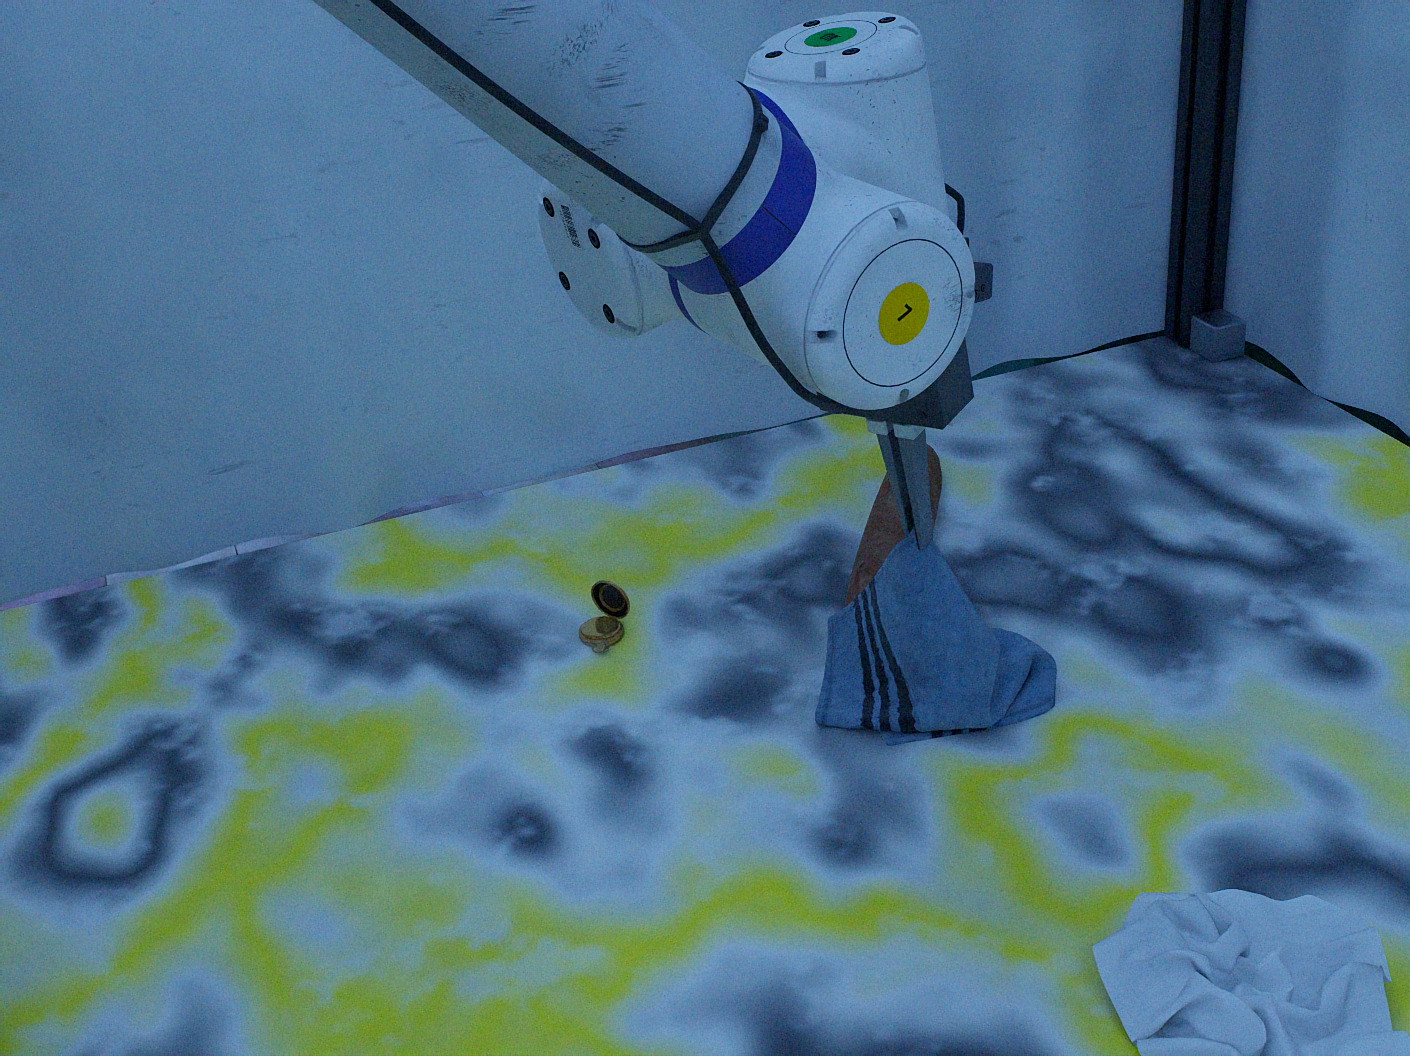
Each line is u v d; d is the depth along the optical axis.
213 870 1.061
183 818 1.110
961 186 1.524
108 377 1.326
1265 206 1.569
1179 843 1.014
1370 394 1.486
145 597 1.370
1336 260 1.462
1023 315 1.626
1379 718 1.105
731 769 1.111
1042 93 1.518
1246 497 1.375
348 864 1.056
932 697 1.117
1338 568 1.270
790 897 0.998
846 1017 0.912
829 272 0.746
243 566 1.403
